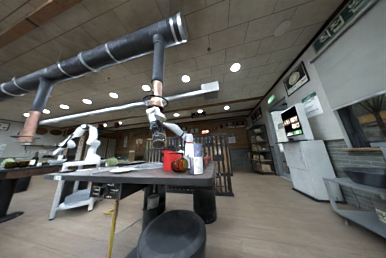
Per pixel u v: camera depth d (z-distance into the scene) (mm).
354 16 1156
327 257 711
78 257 783
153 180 452
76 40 1512
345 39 1229
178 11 1246
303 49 1779
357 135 1205
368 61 1064
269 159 3392
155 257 355
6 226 1182
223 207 1395
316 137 1728
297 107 1770
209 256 750
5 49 1595
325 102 1539
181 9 1230
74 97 2951
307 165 1560
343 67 1269
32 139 1585
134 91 2786
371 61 1045
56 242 930
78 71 1625
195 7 1218
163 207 1356
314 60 1606
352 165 1297
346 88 1257
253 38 1583
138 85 2551
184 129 6118
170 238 423
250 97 3357
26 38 1461
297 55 1904
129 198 1807
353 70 1182
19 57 1729
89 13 1232
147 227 501
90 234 1009
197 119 5391
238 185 2248
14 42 1505
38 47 1585
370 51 1046
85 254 805
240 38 1575
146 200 789
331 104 1433
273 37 1580
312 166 1541
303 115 1719
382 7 953
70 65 1551
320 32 1502
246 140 5099
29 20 1220
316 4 1234
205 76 2339
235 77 2411
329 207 1295
